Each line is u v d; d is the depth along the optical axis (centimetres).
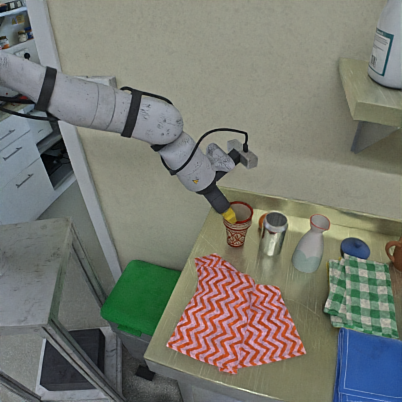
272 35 60.0
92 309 164.4
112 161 101.5
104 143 97.2
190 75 72.5
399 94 40.2
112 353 130.0
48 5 70.1
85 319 159.4
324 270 73.2
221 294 65.9
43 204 223.4
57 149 287.7
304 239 69.6
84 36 73.8
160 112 44.4
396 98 38.7
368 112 37.8
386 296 62.9
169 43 68.6
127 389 130.0
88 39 74.1
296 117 70.5
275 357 56.7
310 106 67.5
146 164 97.2
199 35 65.1
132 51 72.8
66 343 72.1
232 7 58.7
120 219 121.8
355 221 82.5
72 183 262.4
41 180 216.5
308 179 80.6
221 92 72.8
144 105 43.3
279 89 67.4
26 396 101.4
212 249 80.5
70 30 73.6
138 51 72.4
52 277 73.8
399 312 62.0
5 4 184.2
